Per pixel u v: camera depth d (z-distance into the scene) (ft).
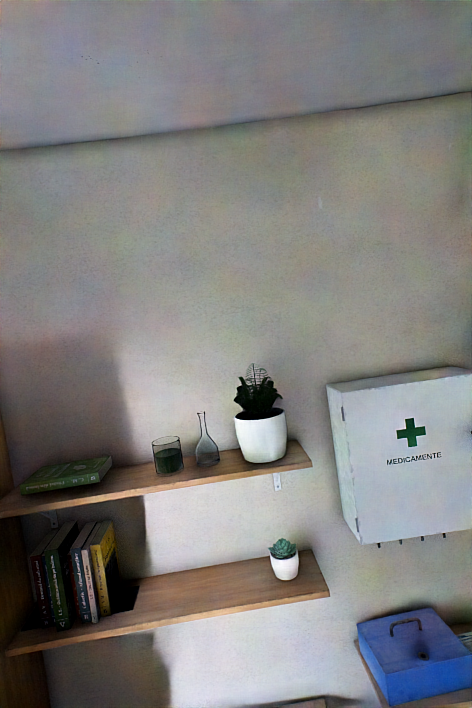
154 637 4.249
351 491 3.805
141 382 4.058
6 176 3.859
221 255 4.010
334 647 4.357
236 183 3.969
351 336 4.134
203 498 4.174
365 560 4.309
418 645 3.857
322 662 4.362
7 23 2.397
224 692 4.329
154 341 4.036
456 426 3.728
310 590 3.651
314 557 4.113
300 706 4.229
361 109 3.982
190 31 2.639
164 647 4.262
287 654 4.336
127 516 4.146
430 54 3.298
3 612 3.629
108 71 2.914
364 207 4.049
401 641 3.922
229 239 4.003
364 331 4.137
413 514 3.766
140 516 4.153
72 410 4.043
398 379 3.887
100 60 2.792
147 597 3.878
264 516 4.220
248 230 4.007
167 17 2.500
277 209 4.007
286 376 4.129
